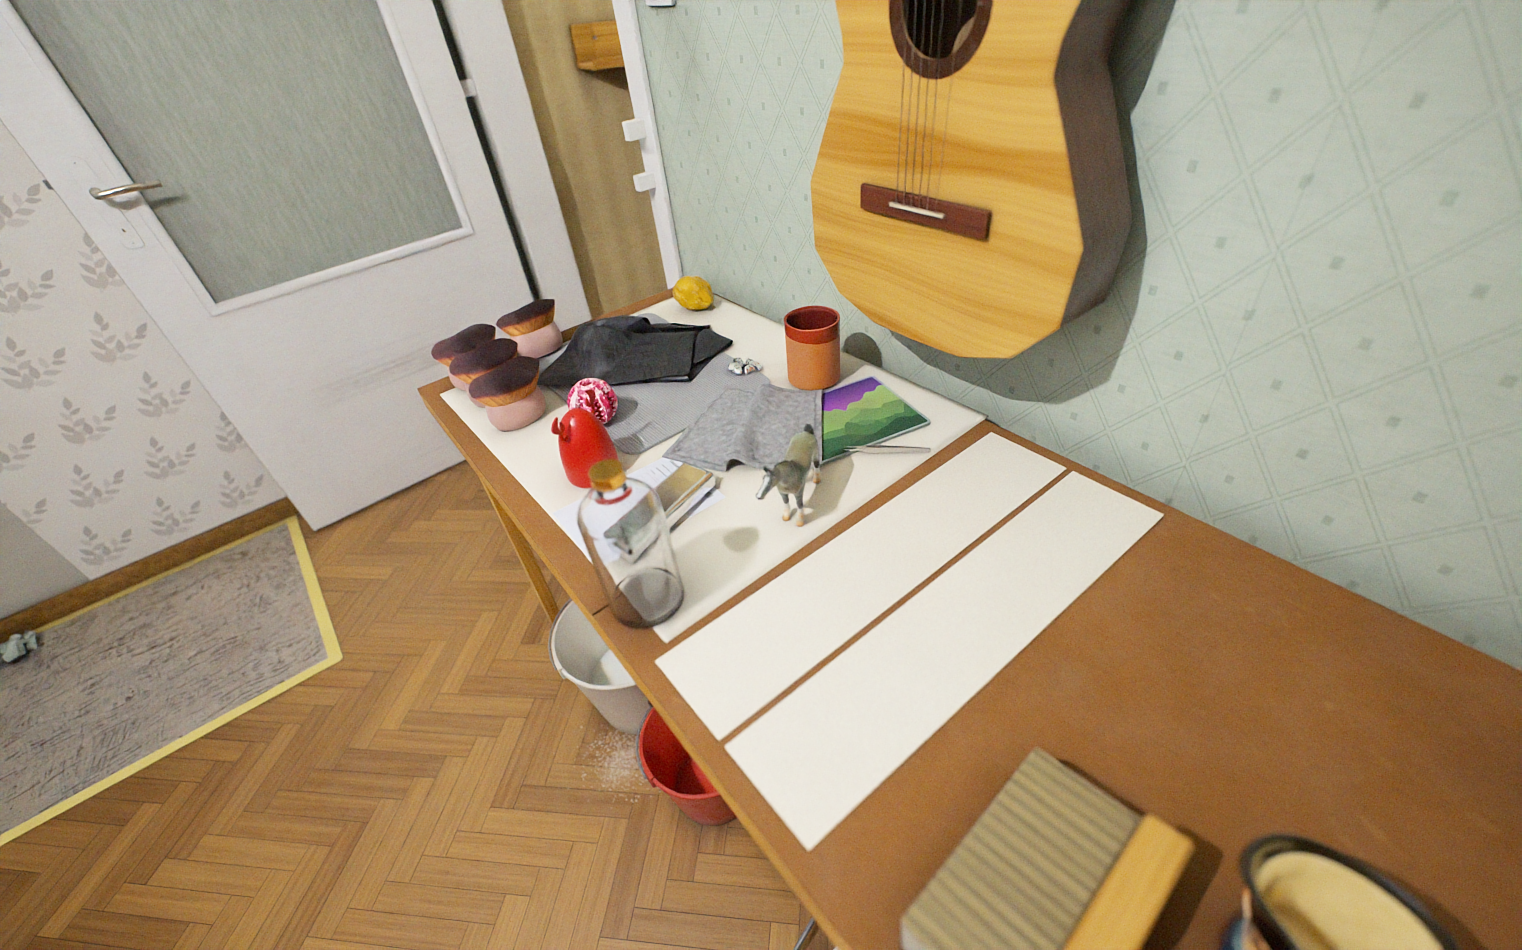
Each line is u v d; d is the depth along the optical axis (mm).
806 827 490
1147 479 762
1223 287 607
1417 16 440
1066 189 557
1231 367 634
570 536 768
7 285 1525
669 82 1132
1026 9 516
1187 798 481
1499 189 447
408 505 2133
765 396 928
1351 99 483
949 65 588
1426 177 472
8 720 1620
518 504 824
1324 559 649
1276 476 648
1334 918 383
